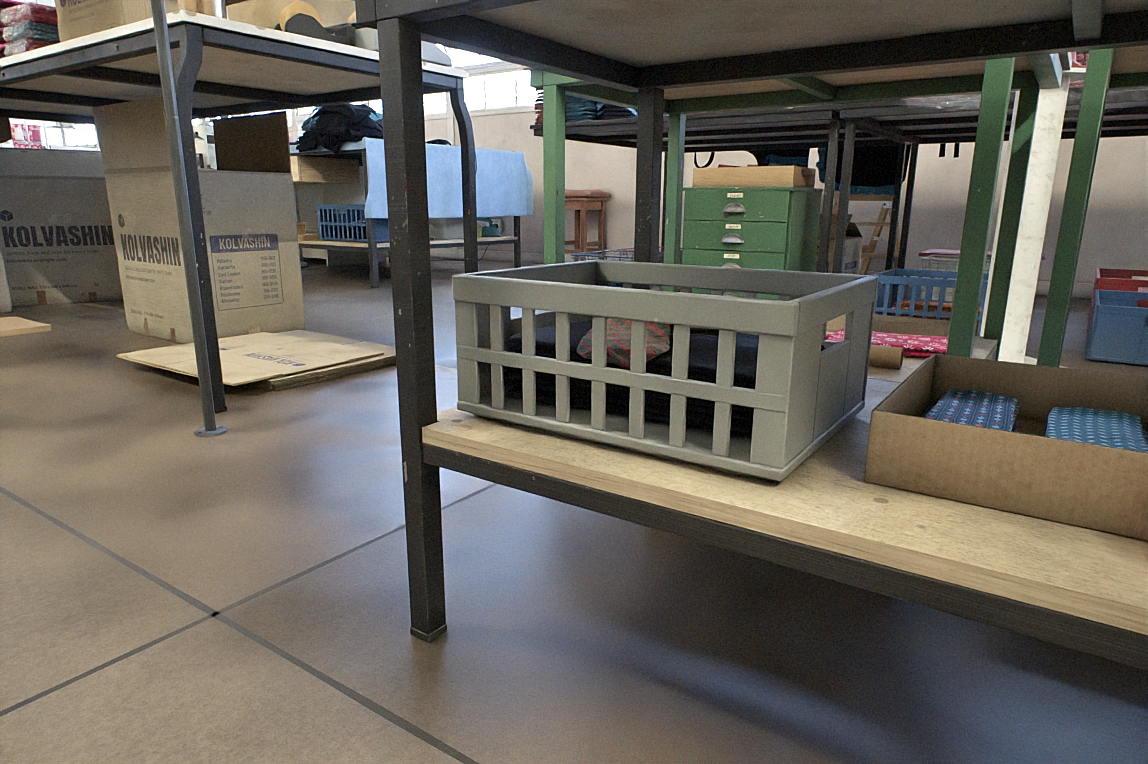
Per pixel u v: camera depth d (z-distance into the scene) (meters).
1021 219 2.177
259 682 0.824
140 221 2.754
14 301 3.670
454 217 5.010
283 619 0.948
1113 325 2.490
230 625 0.934
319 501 1.321
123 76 2.277
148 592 1.011
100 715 0.770
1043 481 0.589
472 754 0.718
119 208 2.834
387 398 2.015
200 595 1.004
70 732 0.745
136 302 2.906
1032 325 3.309
